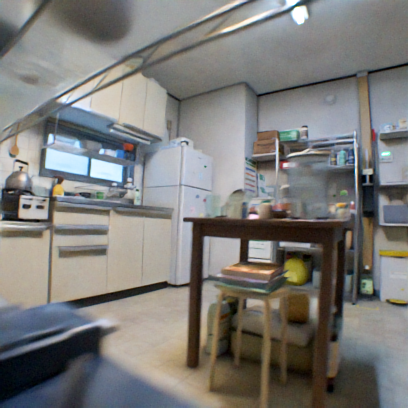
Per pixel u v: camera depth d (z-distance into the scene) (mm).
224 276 941
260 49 2358
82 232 1808
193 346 1125
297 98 2987
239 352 1147
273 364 1150
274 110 3147
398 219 2180
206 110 3272
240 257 1572
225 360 1204
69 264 1717
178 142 2833
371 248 2394
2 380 146
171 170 2738
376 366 1128
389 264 2150
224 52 2441
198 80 3004
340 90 2707
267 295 844
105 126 2340
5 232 1387
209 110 3245
